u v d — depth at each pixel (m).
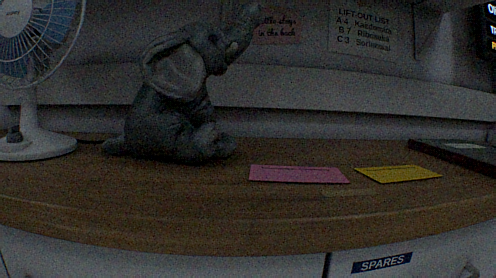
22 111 0.402
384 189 0.327
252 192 0.316
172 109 0.414
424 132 0.756
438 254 0.296
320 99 0.685
